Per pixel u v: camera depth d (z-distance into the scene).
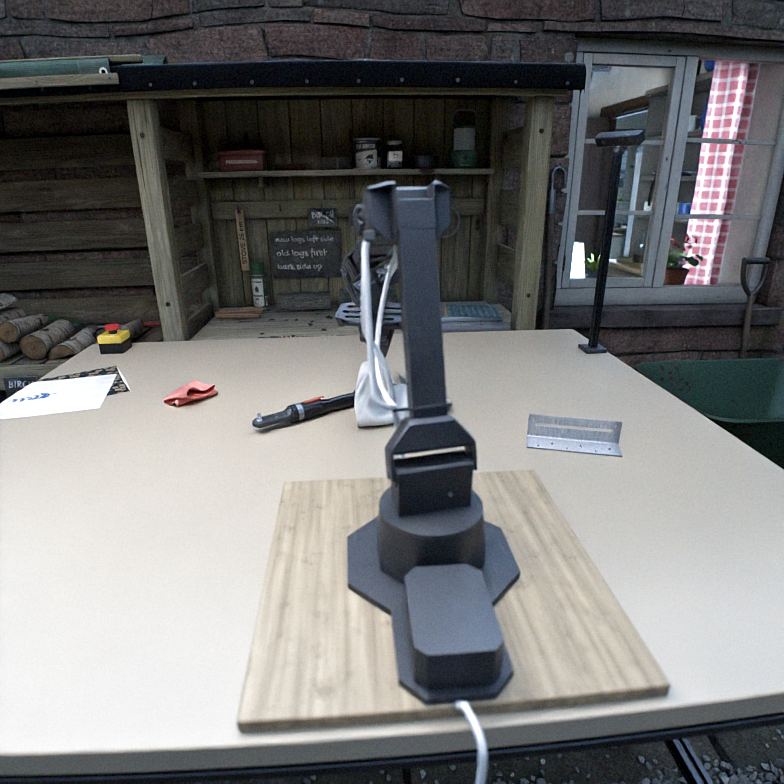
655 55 2.137
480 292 2.342
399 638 0.520
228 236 2.204
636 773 1.250
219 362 1.414
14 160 2.035
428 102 2.058
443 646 0.456
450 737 0.456
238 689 0.492
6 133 2.036
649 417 1.057
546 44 2.035
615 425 0.934
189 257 2.225
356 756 0.456
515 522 0.712
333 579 0.613
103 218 2.178
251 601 0.600
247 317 2.100
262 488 0.826
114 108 2.017
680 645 0.531
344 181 2.151
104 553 0.678
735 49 2.138
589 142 2.264
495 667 0.462
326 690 0.475
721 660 0.511
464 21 1.984
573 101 2.186
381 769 0.481
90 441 0.981
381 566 0.609
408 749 0.458
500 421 1.048
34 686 0.490
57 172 2.105
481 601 0.506
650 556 0.663
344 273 0.903
